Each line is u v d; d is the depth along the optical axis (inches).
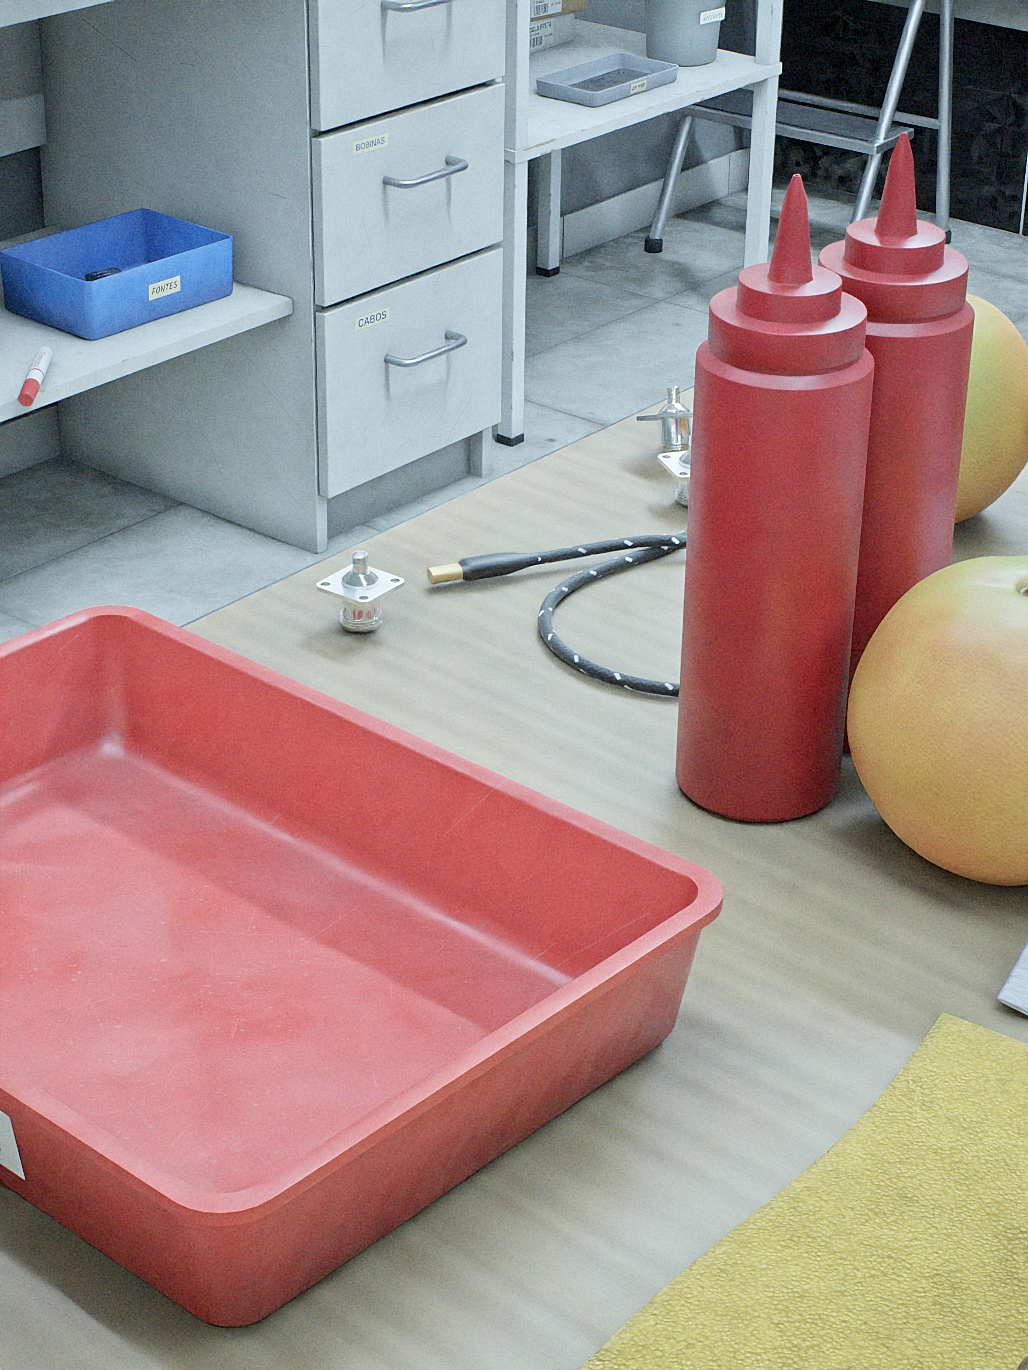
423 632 38.07
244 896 31.52
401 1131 25.24
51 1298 25.31
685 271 159.68
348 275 117.41
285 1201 23.84
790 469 30.99
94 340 112.80
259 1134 27.44
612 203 163.67
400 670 37.01
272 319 117.20
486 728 35.55
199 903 31.37
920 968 30.55
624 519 41.69
